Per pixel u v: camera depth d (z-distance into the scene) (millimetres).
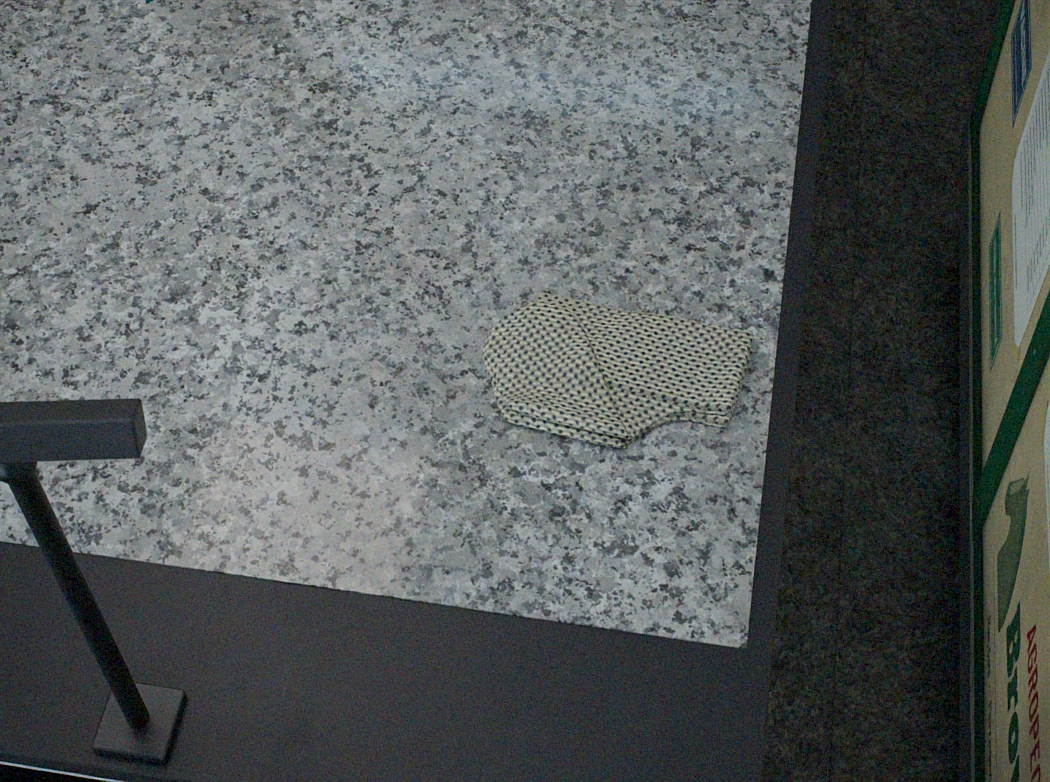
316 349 1542
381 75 1748
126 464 1474
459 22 1792
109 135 1709
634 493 1441
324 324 1558
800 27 1772
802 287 1571
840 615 2211
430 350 1537
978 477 2106
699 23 1780
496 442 1476
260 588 1400
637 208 1631
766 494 1440
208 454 1477
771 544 1411
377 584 1397
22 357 1546
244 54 1773
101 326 1565
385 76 1747
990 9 2877
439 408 1499
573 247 1604
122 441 987
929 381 2426
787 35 1765
